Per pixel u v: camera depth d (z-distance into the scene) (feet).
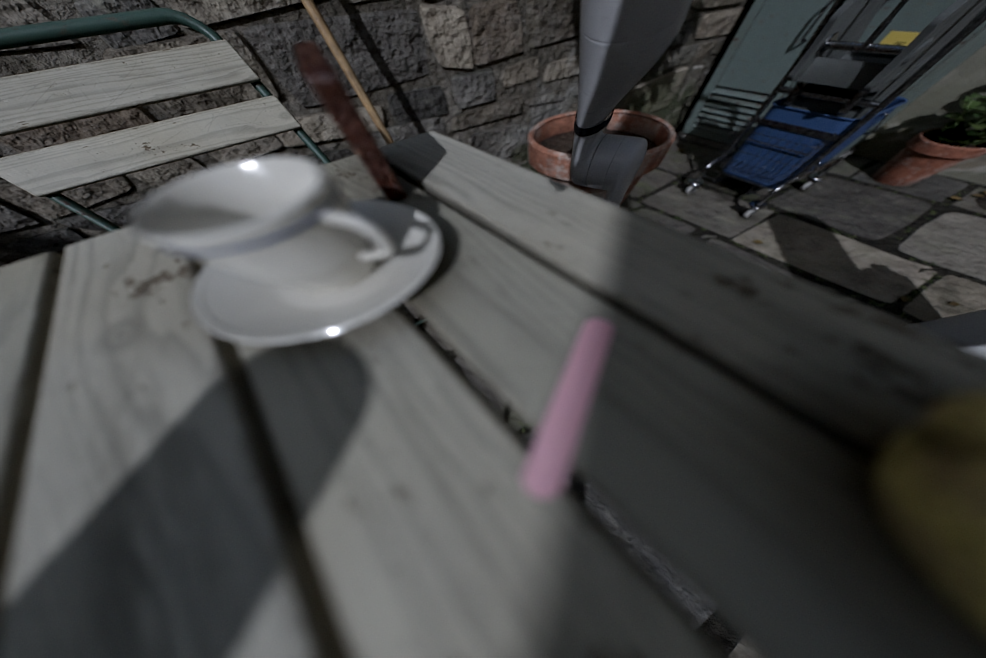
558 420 0.275
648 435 0.264
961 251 3.072
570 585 0.206
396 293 0.346
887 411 0.261
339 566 0.222
